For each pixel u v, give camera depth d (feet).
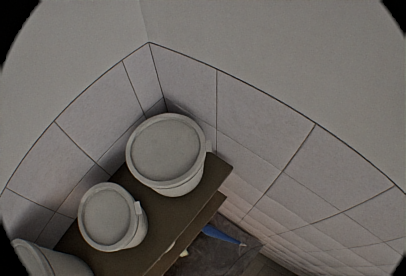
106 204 1.341
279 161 1.443
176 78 1.519
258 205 2.491
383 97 0.565
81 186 1.538
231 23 0.838
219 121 1.594
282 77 0.903
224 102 1.361
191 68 1.301
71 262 1.156
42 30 0.624
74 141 1.261
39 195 1.107
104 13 0.906
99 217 1.287
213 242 4.228
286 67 0.842
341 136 0.888
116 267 1.414
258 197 2.276
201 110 1.649
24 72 0.662
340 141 0.903
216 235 4.125
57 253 1.104
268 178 1.759
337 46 0.585
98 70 1.150
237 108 1.316
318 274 3.661
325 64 0.686
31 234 1.098
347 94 0.704
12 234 0.873
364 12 0.397
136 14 1.110
